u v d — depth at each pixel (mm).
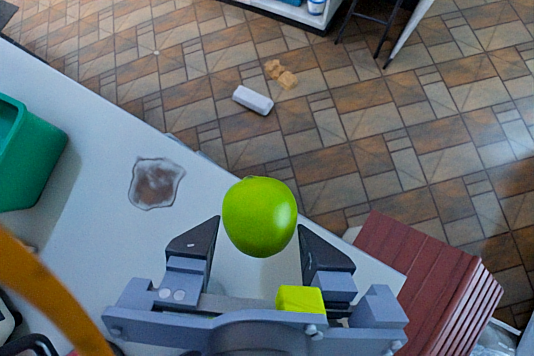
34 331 279
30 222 311
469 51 1144
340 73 1231
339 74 1230
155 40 1473
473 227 990
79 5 1683
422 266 601
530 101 1047
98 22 1603
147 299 109
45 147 292
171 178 289
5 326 254
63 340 271
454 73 1135
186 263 118
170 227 277
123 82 1445
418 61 1177
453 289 539
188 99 1340
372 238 713
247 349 79
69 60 1574
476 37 1152
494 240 964
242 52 1347
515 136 1029
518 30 1122
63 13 1698
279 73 1256
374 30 1250
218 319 95
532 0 1141
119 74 1464
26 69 375
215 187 278
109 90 1452
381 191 1087
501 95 1076
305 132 1198
